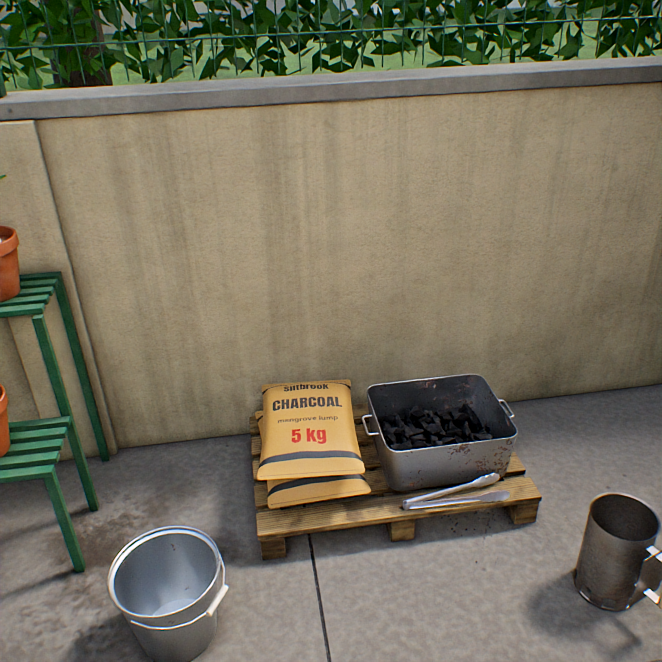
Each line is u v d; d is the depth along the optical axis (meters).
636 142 1.980
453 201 1.986
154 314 2.024
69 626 1.649
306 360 2.196
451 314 2.191
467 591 1.704
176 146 1.780
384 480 1.934
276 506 1.784
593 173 2.010
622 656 1.529
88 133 1.729
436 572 1.760
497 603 1.668
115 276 1.942
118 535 1.914
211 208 1.882
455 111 1.848
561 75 1.830
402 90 1.785
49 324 1.955
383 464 1.926
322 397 1.969
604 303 2.265
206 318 2.059
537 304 2.224
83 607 1.698
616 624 1.604
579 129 1.931
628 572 1.561
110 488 2.090
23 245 1.823
